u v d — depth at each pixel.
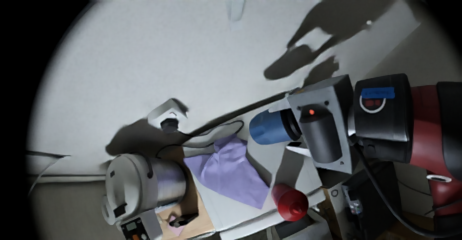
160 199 0.343
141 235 0.253
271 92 0.496
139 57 0.139
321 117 0.137
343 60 0.388
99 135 0.217
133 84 0.179
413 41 0.199
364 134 0.093
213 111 0.459
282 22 0.190
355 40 0.271
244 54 0.258
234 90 0.391
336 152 0.154
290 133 0.260
